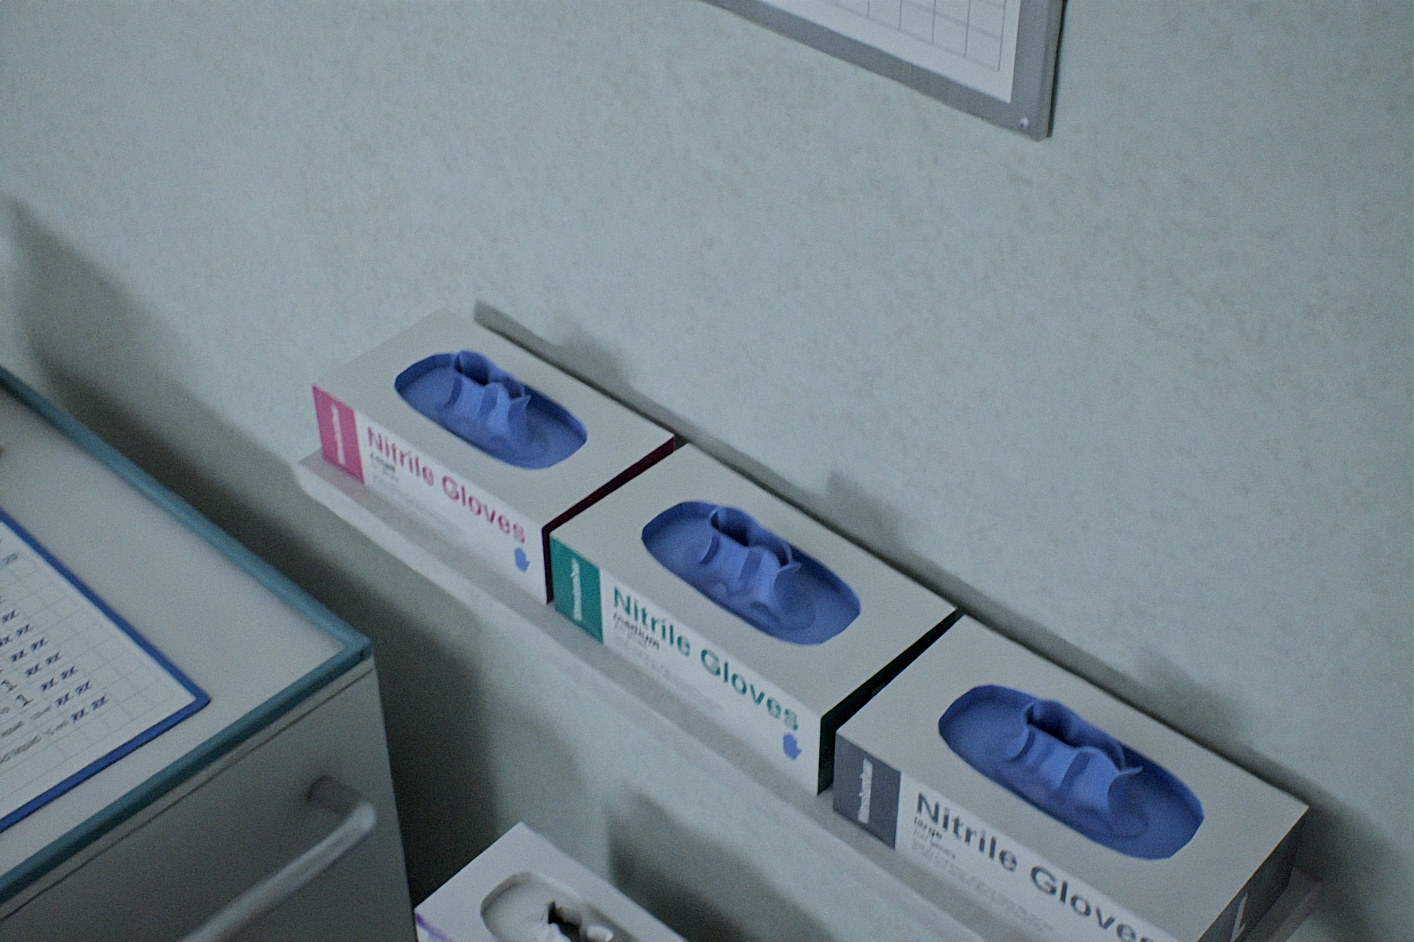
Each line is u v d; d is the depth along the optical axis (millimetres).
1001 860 1063
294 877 1495
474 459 1296
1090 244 1013
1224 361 988
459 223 1411
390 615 1783
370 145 1446
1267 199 926
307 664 1582
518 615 1277
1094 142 981
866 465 1219
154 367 1893
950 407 1143
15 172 1910
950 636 1166
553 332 1392
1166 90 937
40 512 1727
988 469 1144
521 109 1298
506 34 1272
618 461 1293
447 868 1956
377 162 1450
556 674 1618
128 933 1513
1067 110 984
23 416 1832
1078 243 1019
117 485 1754
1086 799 1071
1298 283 935
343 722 1596
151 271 1800
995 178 1038
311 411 1707
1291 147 904
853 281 1151
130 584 1656
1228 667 1083
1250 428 996
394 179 1444
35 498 1742
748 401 1272
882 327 1152
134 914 1509
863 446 1213
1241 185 932
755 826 1509
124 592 1648
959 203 1064
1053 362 1069
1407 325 904
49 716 1535
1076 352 1054
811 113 1111
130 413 1985
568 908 1508
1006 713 1135
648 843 1641
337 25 1403
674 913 1666
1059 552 1135
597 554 1224
